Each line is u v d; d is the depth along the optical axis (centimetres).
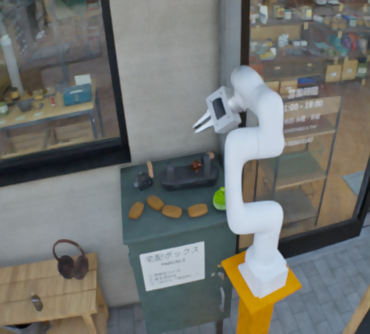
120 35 118.1
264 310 113.9
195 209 121.0
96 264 160.5
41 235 158.3
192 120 142.3
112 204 156.9
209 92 137.0
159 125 140.4
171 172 124.7
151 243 118.3
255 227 92.1
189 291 137.3
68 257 154.7
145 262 122.8
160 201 125.9
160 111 137.2
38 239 159.3
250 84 93.8
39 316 138.0
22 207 147.7
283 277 101.9
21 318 137.1
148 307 137.9
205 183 130.3
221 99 112.4
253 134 86.6
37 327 160.3
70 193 149.1
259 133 86.7
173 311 142.8
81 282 152.2
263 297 102.4
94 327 148.3
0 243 156.0
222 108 111.2
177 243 120.8
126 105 132.8
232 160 87.3
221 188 119.3
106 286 186.4
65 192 148.2
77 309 140.8
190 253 124.9
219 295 143.2
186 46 125.1
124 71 125.5
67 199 150.4
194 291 138.0
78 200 151.9
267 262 100.6
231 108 110.1
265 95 84.7
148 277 127.6
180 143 147.0
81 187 148.6
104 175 147.7
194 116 141.4
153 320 143.7
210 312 149.0
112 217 160.9
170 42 123.1
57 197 148.8
